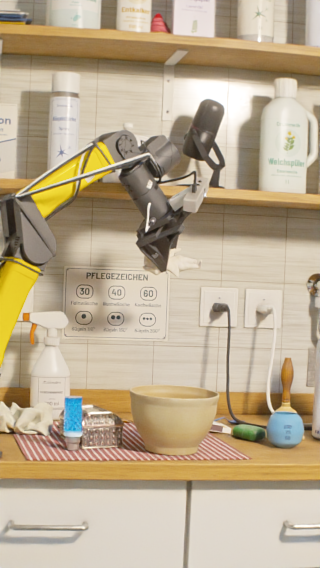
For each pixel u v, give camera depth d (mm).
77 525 1721
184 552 1804
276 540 1807
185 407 1752
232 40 2037
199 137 2136
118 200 2257
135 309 2284
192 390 1895
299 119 2145
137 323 2288
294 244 2324
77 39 2016
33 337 2132
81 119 2227
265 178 2156
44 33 1983
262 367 2343
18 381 2267
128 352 2295
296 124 2144
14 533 1738
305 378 2360
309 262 2333
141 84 2237
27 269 1778
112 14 2212
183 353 2313
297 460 1800
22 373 2266
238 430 1993
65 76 2067
